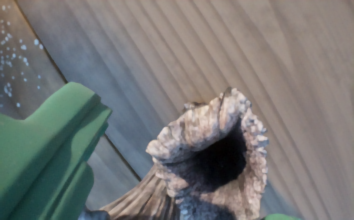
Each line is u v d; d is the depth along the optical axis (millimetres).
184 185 80
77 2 125
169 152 73
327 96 109
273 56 109
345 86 104
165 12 115
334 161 121
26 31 143
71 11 128
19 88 166
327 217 136
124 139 154
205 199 83
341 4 90
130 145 155
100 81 142
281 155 129
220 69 119
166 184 83
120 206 85
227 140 105
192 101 130
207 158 95
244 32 109
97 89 144
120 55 131
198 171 86
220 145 112
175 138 73
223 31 111
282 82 113
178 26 116
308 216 140
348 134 113
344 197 127
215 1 106
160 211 88
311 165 126
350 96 105
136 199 89
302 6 96
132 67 132
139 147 153
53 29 136
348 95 105
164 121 140
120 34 126
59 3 128
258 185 71
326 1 92
